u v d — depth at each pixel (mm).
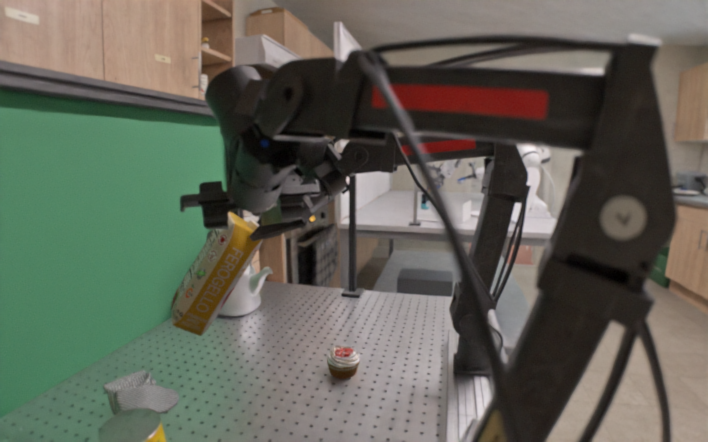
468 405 562
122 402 560
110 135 728
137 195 818
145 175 839
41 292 592
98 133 697
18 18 790
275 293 1154
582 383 1777
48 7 859
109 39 1061
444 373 709
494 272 614
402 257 3490
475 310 123
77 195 660
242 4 2286
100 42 1031
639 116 172
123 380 647
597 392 1690
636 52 161
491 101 225
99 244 717
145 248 851
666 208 172
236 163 360
